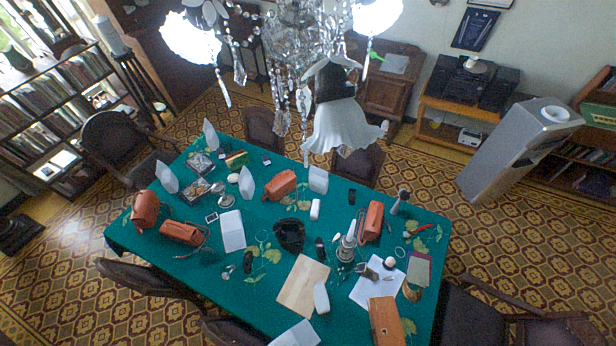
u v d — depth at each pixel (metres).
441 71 2.281
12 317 2.130
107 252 2.416
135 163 3.027
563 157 2.343
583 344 1.169
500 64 2.339
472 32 2.244
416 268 1.494
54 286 2.258
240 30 3.037
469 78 2.218
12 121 2.129
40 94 2.218
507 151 2.049
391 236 1.636
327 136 0.402
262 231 1.686
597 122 2.061
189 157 2.073
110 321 2.084
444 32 2.348
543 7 1.945
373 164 1.926
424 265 1.502
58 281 2.281
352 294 1.449
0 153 2.124
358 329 1.352
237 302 1.445
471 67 2.213
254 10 2.935
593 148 2.230
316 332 1.351
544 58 2.167
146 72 2.920
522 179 2.719
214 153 2.089
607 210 2.488
